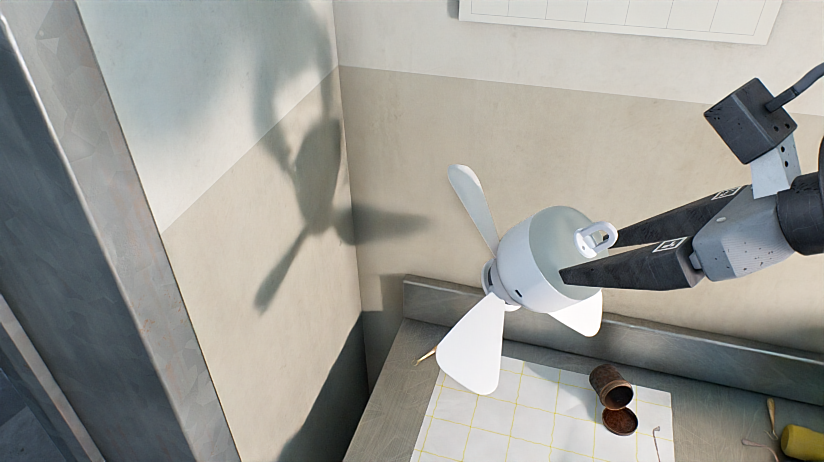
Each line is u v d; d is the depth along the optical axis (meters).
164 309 0.455
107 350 0.463
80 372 0.502
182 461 0.551
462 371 0.501
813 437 0.691
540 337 0.845
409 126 0.721
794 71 0.557
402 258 0.860
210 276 0.509
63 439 0.576
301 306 0.715
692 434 0.739
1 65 0.308
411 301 0.881
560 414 0.764
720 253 0.359
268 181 0.581
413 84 0.685
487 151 0.709
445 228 0.801
